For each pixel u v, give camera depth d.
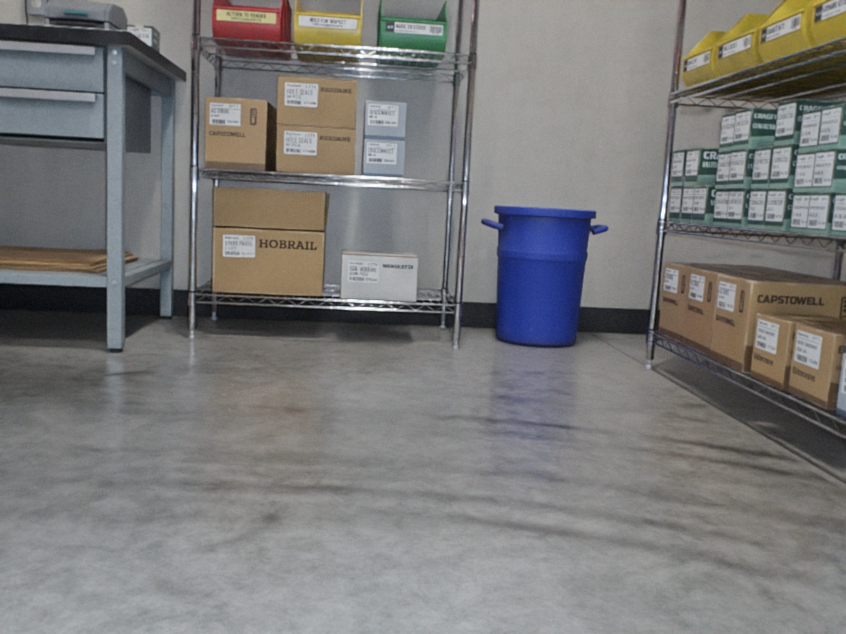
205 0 3.027
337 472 1.483
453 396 2.104
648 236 3.278
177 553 1.122
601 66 3.170
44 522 1.201
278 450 1.591
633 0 3.144
